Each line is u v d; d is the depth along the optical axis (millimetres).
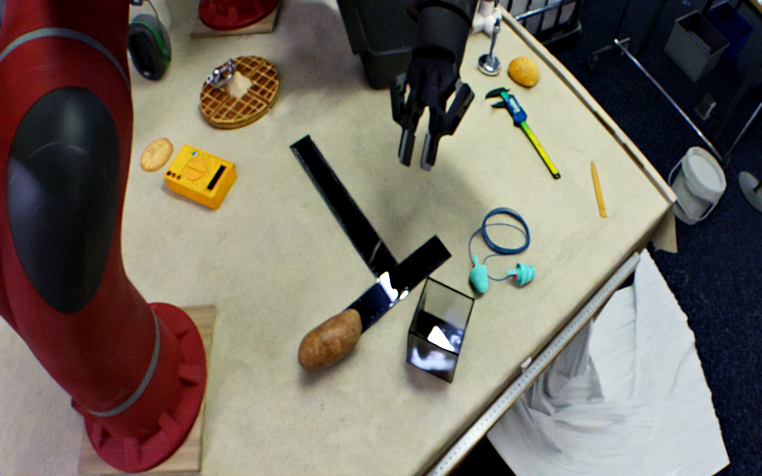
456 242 729
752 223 2372
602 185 873
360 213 700
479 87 891
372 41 770
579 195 844
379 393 608
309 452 555
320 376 594
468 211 759
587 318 813
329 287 644
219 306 587
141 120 660
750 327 2044
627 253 855
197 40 762
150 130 657
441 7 511
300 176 700
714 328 1966
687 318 1938
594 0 2858
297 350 598
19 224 220
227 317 585
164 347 466
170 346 484
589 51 2548
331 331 559
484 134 840
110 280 312
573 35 2398
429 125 541
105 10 283
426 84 539
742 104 2925
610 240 822
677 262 2050
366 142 761
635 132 2345
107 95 261
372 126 779
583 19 2695
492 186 794
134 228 587
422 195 747
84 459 445
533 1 1960
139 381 418
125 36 324
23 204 217
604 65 2530
